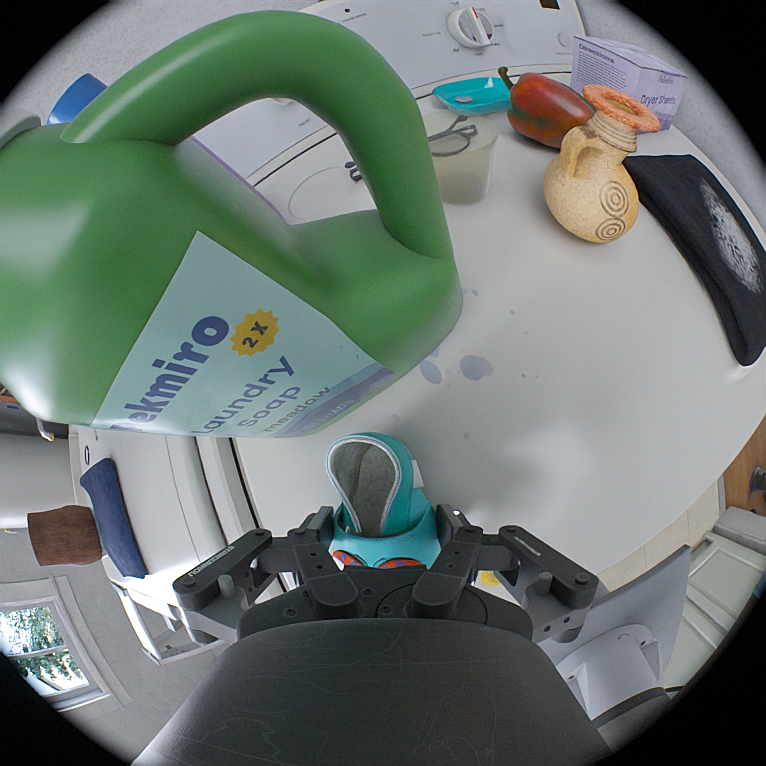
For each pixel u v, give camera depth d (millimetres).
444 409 161
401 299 111
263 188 274
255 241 60
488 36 119
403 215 95
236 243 53
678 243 97
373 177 79
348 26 124
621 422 117
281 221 93
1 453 370
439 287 118
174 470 231
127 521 262
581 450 125
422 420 165
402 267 114
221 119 195
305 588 67
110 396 51
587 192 96
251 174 271
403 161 68
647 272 116
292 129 234
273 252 67
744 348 57
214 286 51
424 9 101
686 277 98
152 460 249
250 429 120
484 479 145
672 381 102
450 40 141
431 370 168
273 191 264
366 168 76
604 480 115
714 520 377
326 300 94
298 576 82
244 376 80
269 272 65
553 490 128
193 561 205
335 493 177
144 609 899
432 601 50
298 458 192
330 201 225
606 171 81
